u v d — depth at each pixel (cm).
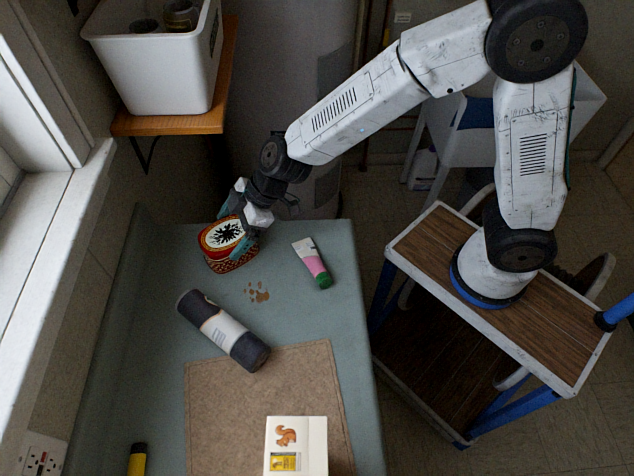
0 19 44.0
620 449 145.9
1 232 54.0
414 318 160.6
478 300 87.6
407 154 211.4
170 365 73.1
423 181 215.9
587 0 163.5
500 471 141.2
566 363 81.9
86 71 66.3
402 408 153.8
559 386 79.4
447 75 51.1
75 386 59.9
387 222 210.0
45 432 52.1
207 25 71.8
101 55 64.6
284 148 67.8
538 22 42.4
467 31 46.3
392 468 141.2
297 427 39.5
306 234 92.3
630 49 183.1
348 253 89.3
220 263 81.9
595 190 228.6
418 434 148.3
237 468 63.2
